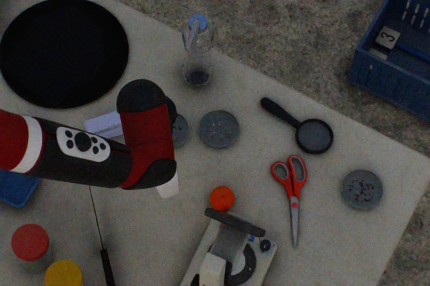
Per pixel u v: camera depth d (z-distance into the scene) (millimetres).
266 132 2141
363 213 2059
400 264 2797
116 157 1588
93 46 2227
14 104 2152
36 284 1963
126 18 2267
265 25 3163
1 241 2003
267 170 2098
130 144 1700
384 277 2777
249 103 2173
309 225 2042
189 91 2182
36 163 1489
